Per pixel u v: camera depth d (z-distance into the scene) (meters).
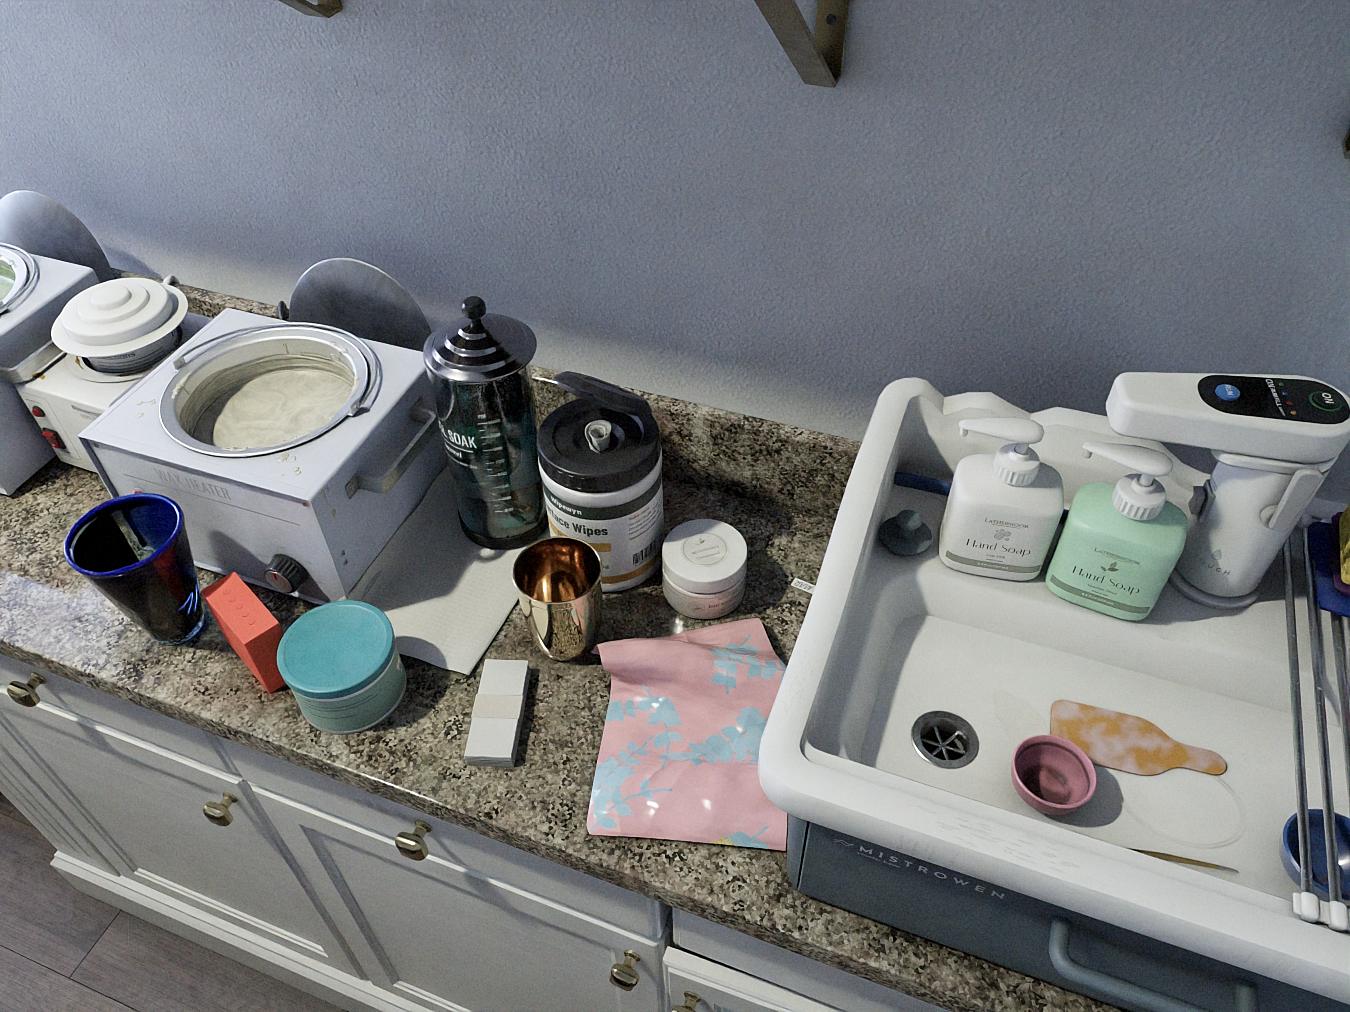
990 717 0.746
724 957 0.903
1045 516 0.738
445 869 1.019
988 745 0.729
